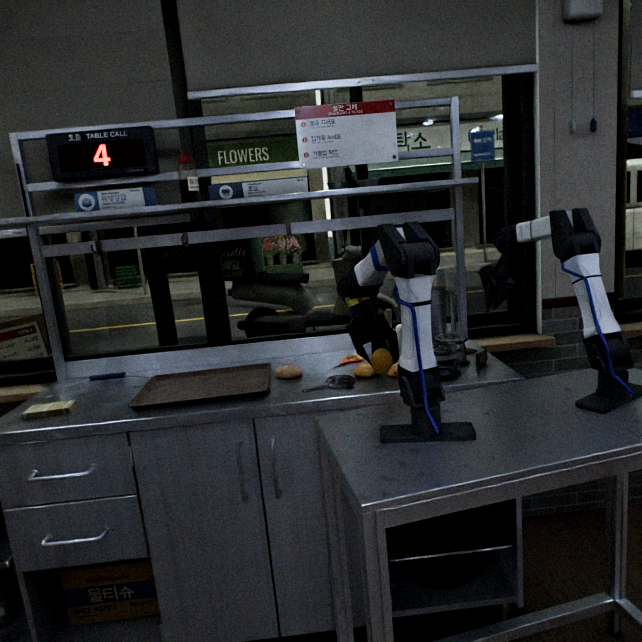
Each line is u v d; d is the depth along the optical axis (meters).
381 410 1.209
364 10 1.699
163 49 1.686
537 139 1.862
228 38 1.689
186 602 1.454
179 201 1.774
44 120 1.702
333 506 1.222
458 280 1.781
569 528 2.023
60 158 1.590
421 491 0.845
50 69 1.677
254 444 1.379
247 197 1.523
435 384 1.035
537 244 1.944
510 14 1.729
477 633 1.404
